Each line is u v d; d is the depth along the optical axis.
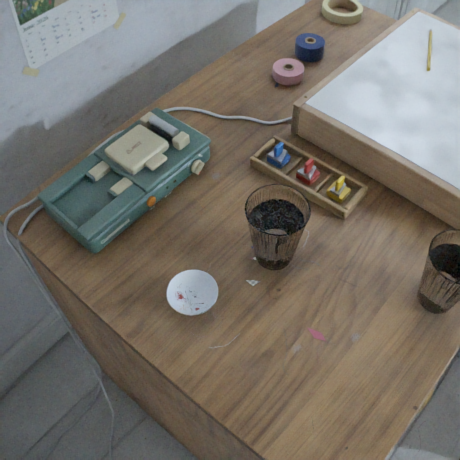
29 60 0.948
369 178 0.906
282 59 1.070
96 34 1.049
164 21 1.189
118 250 0.816
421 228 0.843
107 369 1.341
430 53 1.003
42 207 0.860
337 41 1.157
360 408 0.668
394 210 0.864
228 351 0.718
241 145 0.951
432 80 0.960
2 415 1.405
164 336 0.730
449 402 1.438
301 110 0.908
